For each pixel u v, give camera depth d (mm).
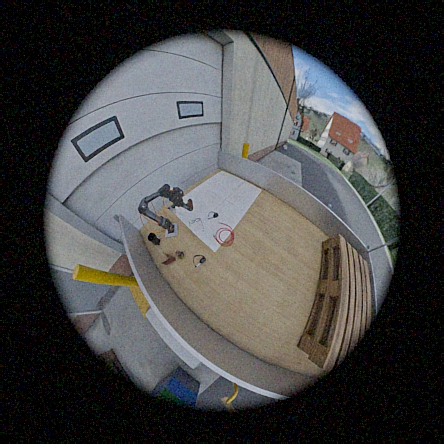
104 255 574
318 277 593
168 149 1004
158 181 1160
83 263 326
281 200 1182
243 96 942
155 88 339
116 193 690
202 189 1244
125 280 677
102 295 548
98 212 545
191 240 846
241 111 1181
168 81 356
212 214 1013
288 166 3454
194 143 1276
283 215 1033
